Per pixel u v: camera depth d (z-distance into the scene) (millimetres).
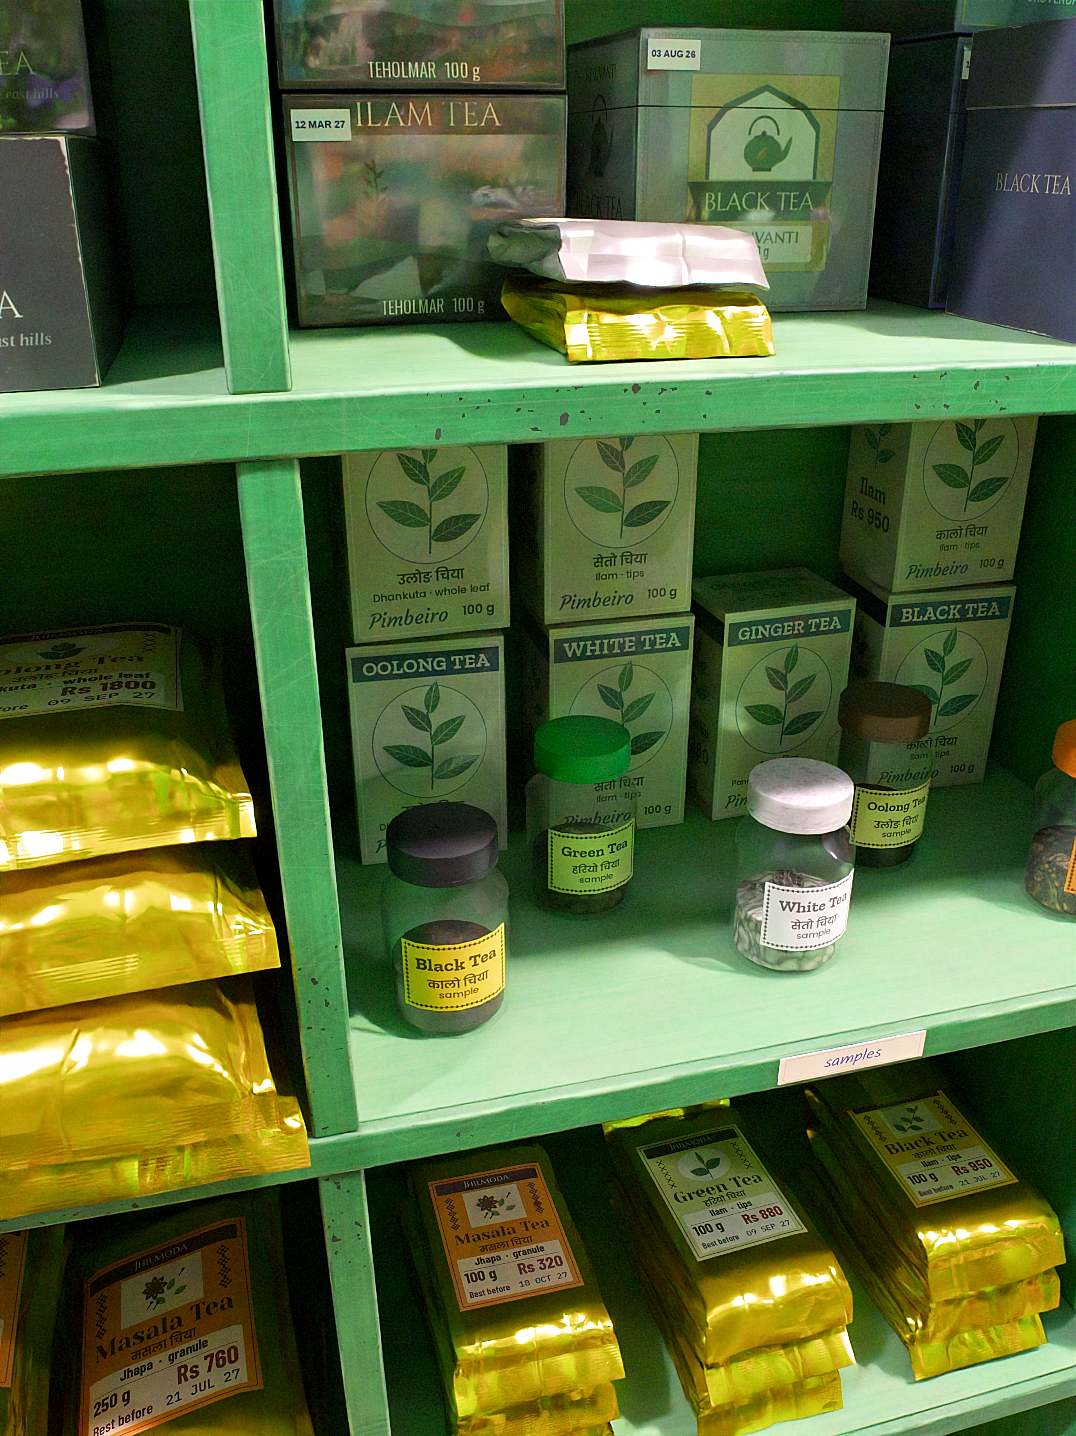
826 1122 784
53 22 416
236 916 413
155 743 417
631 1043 516
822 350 421
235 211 323
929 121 517
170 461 344
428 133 455
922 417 400
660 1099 500
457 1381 599
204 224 559
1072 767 571
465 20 442
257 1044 420
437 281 480
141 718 430
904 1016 531
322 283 468
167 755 416
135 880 409
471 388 358
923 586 661
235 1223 682
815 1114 793
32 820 402
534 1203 690
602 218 528
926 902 612
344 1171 473
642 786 666
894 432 633
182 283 567
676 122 477
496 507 581
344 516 564
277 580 369
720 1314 625
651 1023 528
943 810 697
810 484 696
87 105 430
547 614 611
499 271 485
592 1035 521
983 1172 706
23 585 606
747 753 674
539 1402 620
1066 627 672
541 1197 695
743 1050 512
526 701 681
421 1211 686
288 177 449
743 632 640
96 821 407
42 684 462
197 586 630
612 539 602
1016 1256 669
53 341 351
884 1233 714
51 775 404
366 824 634
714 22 578
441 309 485
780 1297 636
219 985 443
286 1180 467
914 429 618
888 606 661
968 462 636
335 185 455
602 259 387
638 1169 717
